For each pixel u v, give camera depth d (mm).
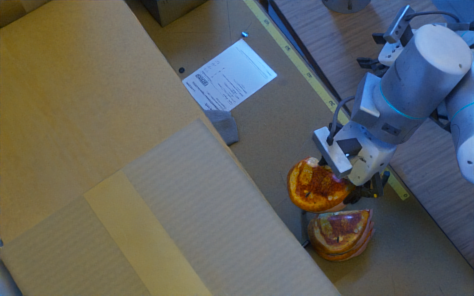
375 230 1693
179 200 737
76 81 947
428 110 1114
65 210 734
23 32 978
